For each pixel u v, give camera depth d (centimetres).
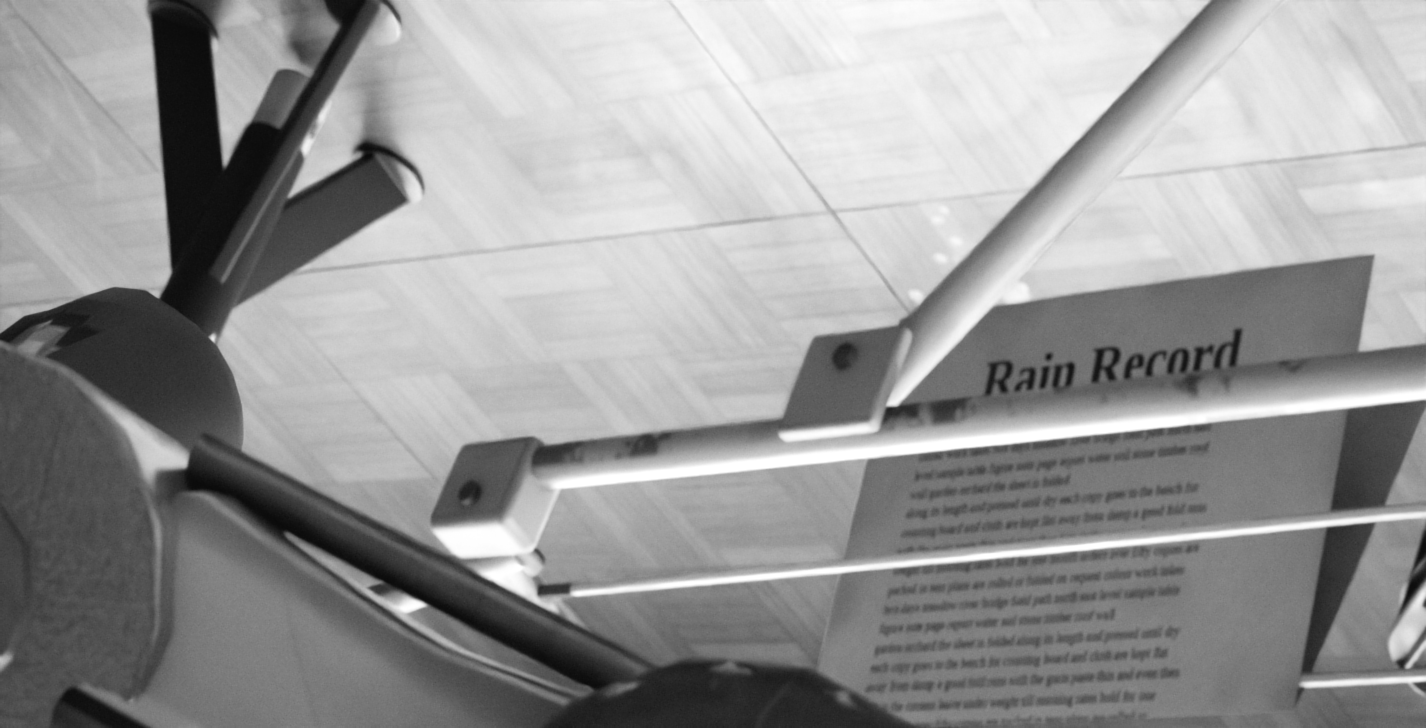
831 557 294.2
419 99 269.0
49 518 14.2
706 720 13.2
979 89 238.4
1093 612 122.7
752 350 275.4
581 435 296.8
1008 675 124.1
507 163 270.4
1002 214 247.9
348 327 300.1
